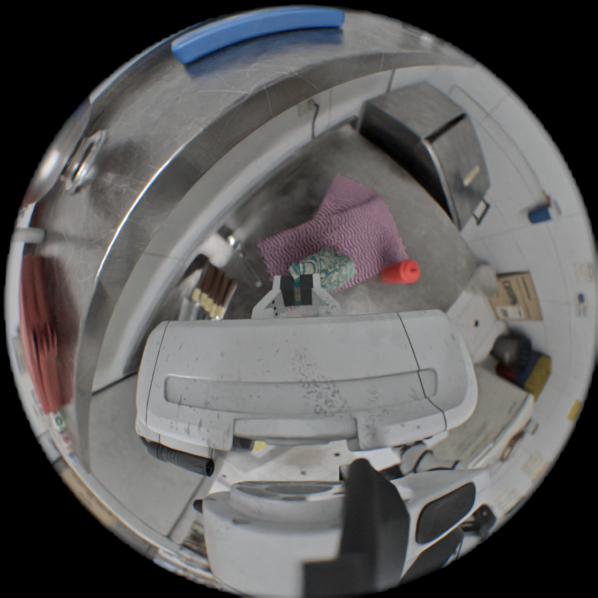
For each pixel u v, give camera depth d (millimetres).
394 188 575
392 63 58
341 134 529
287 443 74
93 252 64
